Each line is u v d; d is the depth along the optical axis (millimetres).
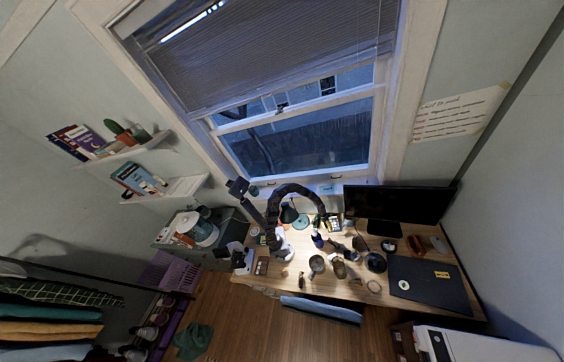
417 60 523
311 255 1101
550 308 483
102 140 1094
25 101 968
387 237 1019
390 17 490
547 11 418
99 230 1554
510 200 575
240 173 1289
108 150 936
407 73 553
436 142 730
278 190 816
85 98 876
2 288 874
